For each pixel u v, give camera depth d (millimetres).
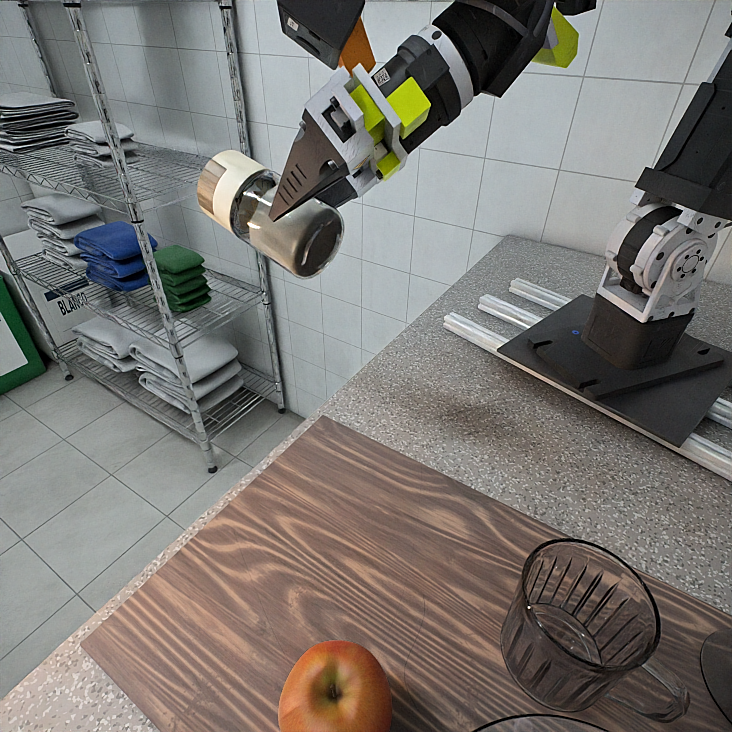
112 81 1432
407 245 1142
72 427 1773
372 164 351
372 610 359
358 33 301
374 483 456
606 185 838
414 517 425
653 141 767
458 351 640
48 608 1239
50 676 324
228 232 1498
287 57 1059
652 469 477
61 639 1178
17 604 1246
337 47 287
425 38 303
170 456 1663
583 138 820
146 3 1203
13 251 2117
